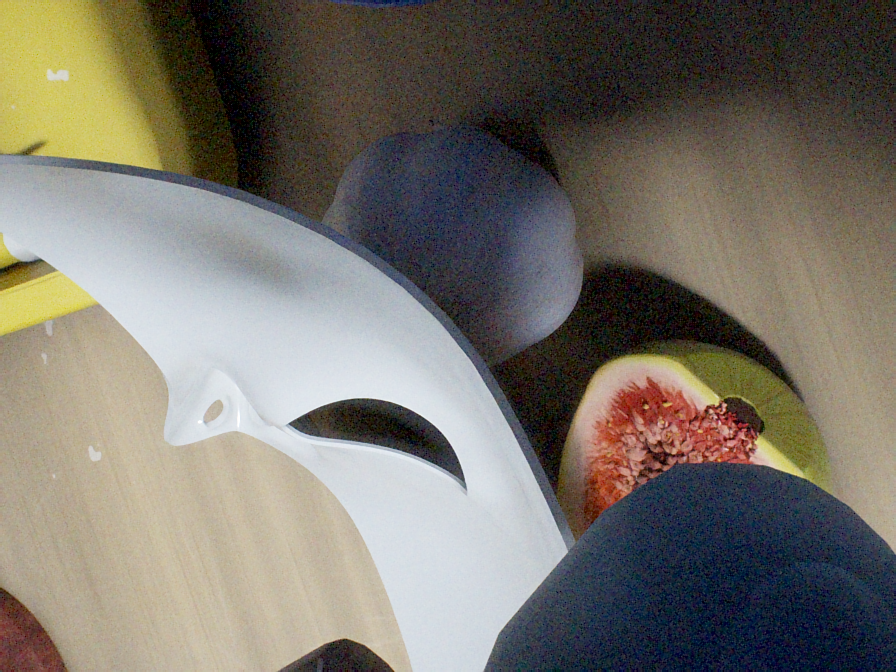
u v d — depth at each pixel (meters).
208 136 0.293
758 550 0.068
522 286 0.232
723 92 0.235
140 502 0.369
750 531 0.069
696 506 0.070
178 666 0.377
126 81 0.324
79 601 0.398
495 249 0.229
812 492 0.074
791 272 0.236
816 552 0.069
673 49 0.239
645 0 0.240
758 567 0.067
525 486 0.206
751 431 0.217
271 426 0.304
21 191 0.204
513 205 0.231
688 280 0.249
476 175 0.229
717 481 0.072
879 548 0.072
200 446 0.347
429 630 0.309
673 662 0.066
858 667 0.065
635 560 0.069
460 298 0.231
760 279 0.240
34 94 0.347
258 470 0.336
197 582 0.362
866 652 0.066
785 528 0.069
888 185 0.222
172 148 0.292
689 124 0.241
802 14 0.224
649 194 0.249
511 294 0.232
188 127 0.289
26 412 0.390
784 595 0.066
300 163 0.300
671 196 0.246
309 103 0.294
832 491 0.222
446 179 0.228
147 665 0.386
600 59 0.248
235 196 0.188
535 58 0.256
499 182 0.231
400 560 0.307
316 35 0.288
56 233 0.223
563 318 0.243
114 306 0.246
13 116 0.354
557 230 0.233
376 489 0.296
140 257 0.234
